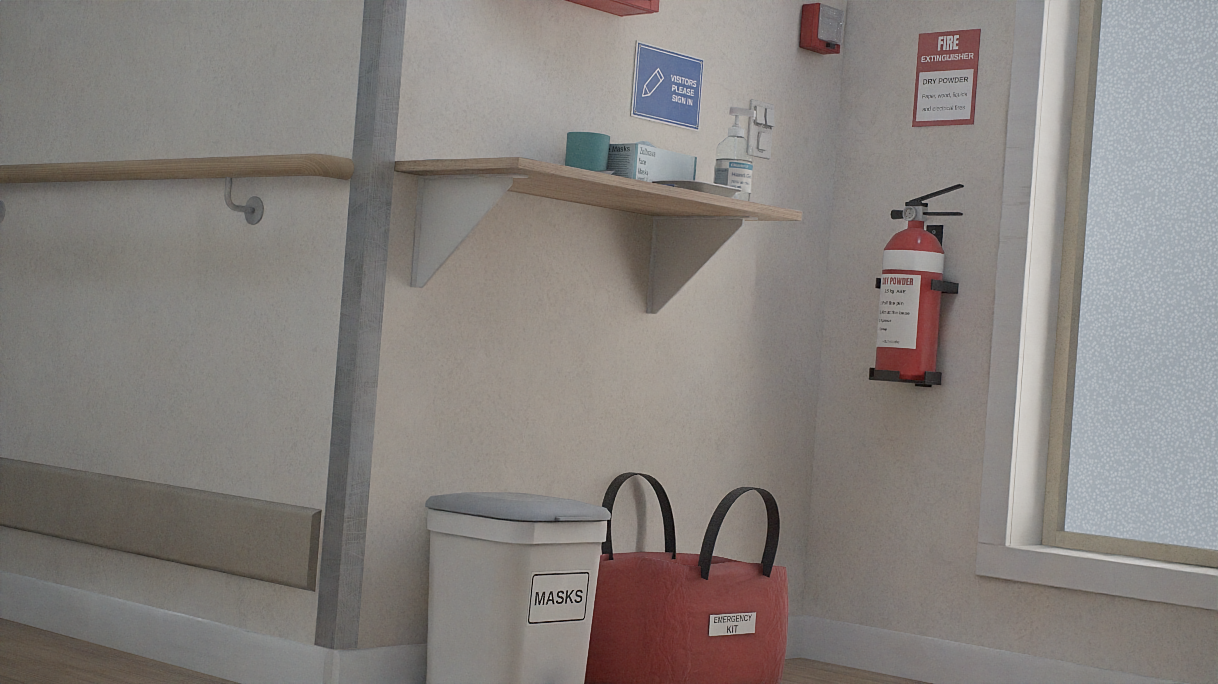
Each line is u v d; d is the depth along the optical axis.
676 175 3.505
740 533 3.909
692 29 3.721
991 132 3.840
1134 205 3.787
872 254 4.019
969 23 3.892
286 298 3.253
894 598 3.927
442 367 3.262
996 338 3.781
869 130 4.044
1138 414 3.753
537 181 3.148
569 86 3.467
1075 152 3.843
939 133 3.924
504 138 3.349
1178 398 3.698
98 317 3.647
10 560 3.807
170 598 3.428
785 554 4.029
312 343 3.197
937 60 3.936
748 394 3.908
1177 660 3.500
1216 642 3.452
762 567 3.495
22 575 3.773
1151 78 3.779
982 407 3.813
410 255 3.195
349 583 3.126
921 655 3.854
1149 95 3.780
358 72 3.159
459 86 3.262
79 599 3.597
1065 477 3.839
